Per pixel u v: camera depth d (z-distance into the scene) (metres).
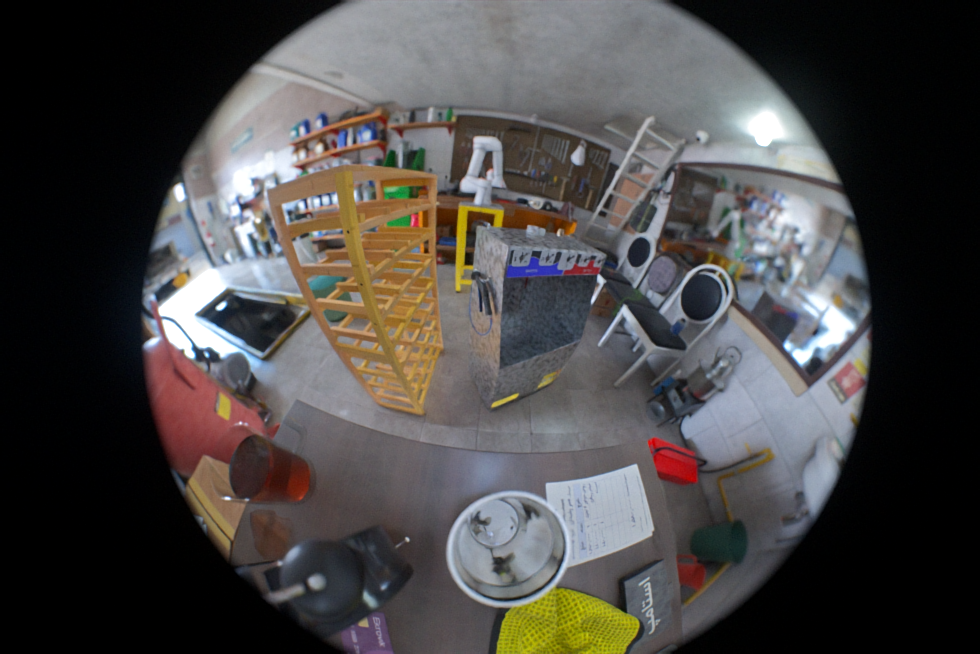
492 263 0.502
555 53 0.366
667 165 1.024
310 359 0.831
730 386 0.612
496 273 0.492
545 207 1.747
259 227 1.373
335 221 0.242
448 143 1.548
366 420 0.704
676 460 0.635
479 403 0.930
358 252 0.268
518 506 0.127
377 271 0.352
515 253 0.426
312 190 0.169
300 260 1.204
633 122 1.015
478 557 0.079
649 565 0.070
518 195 2.040
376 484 0.127
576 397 1.051
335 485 0.108
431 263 0.749
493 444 0.773
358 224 0.250
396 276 0.547
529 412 0.936
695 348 0.931
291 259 0.247
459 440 0.758
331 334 0.432
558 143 1.511
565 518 0.129
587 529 0.118
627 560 0.084
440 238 2.158
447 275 1.957
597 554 0.094
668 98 0.384
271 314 1.472
